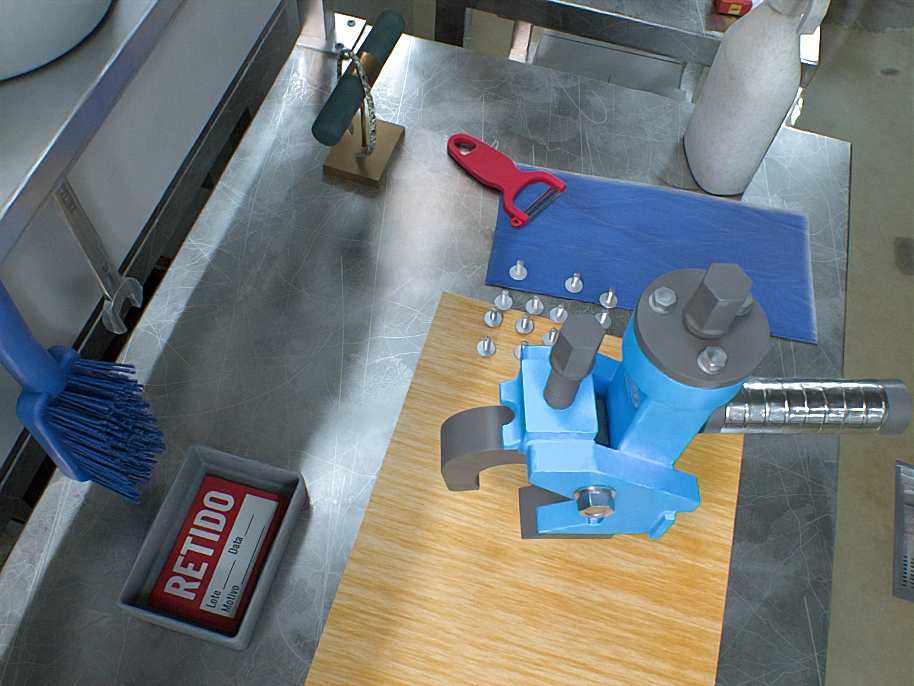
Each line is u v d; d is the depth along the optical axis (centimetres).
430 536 63.5
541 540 63.8
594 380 50.4
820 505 66.5
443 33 107.3
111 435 52.6
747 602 62.4
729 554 64.0
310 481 65.2
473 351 71.8
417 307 73.9
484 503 65.0
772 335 74.3
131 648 58.4
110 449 50.9
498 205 80.2
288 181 80.2
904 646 145.5
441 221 78.8
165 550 61.7
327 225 77.9
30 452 66.6
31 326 53.2
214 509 63.1
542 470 46.1
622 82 157.0
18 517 80.3
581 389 47.2
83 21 31.2
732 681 59.5
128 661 58.0
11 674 57.0
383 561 62.3
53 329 55.8
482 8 99.5
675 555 63.8
